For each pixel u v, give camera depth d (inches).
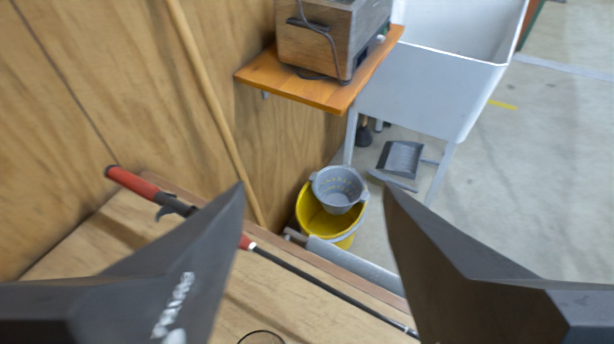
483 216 64.23
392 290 22.02
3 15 15.98
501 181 69.70
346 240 55.56
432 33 59.49
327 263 20.93
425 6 57.30
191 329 3.44
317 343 17.95
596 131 78.78
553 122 81.18
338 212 56.47
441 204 66.28
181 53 26.33
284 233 25.17
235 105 35.21
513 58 99.76
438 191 68.38
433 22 58.27
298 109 49.53
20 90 17.70
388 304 19.24
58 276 20.78
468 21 55.51
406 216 3.94
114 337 2.29
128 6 21.20
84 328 1.99
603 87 89.77
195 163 32.85
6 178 18.64
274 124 44.54
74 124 20.90
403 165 73.04
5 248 19.96
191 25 26.19
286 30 30.19
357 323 18.56
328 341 18.00
